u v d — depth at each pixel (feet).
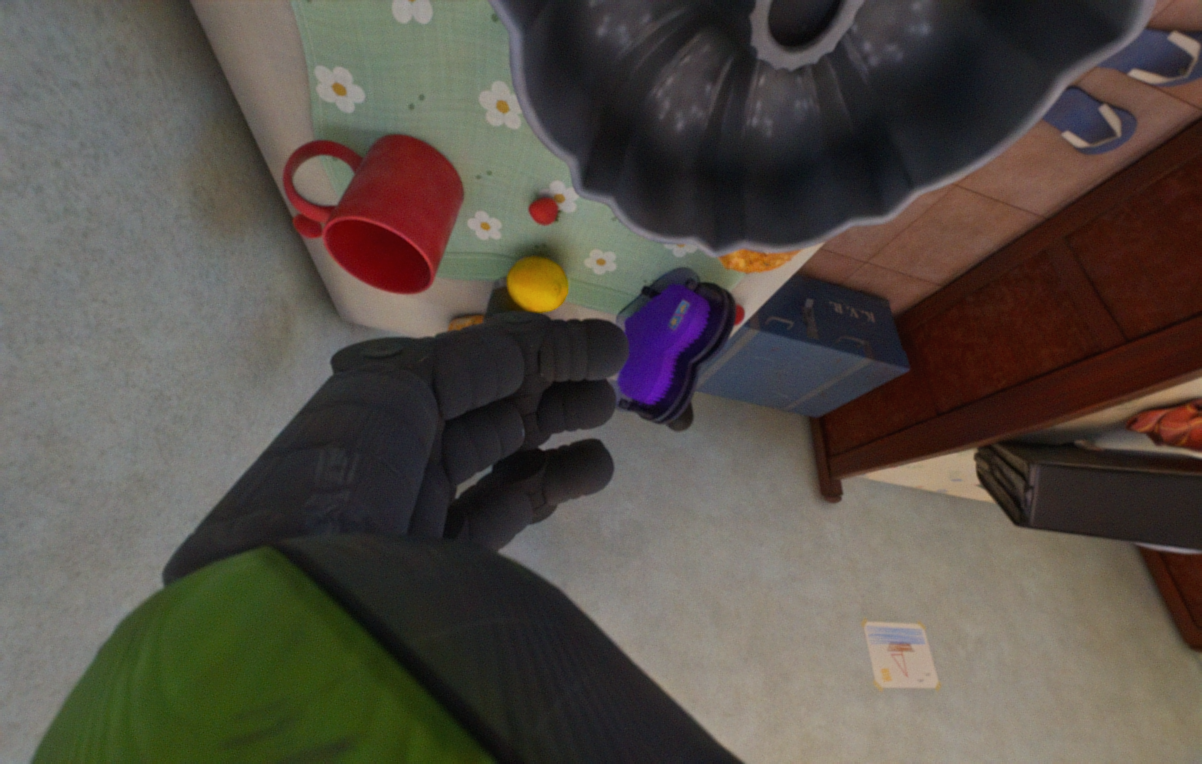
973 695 5.197
